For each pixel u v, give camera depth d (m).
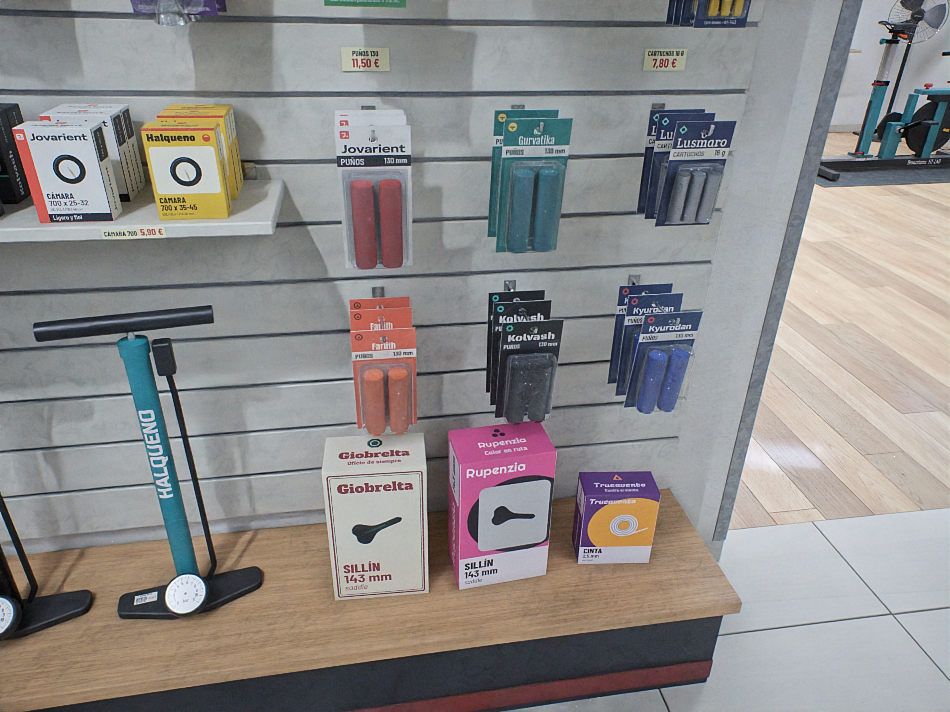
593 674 1.367
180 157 0.883
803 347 2.760
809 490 1.987
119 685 1.124
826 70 1.195
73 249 1.108
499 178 1.121
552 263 1.259
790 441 2.196
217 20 1.003
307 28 1.017
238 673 1.157
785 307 3.093
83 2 0.959
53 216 0.891
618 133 1.167
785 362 2.649
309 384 1.292
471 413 1.395
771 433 2.232
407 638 1.206
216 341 1.221
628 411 1.447
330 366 1.281
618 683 1.388
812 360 2.667
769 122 1.222
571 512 1.496
